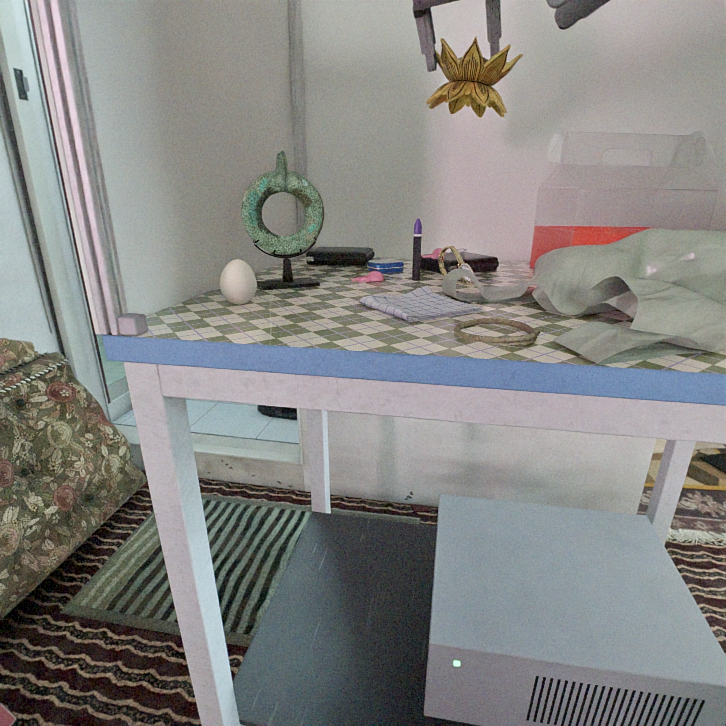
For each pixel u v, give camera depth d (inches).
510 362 14.47
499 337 15.63
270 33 29.62
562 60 30.83
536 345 15.89
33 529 44.86
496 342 15.66
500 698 25.94
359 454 60.21
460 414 15.84
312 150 35.92
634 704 24.28
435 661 25.81
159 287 20.29
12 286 55.37
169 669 39.50
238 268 20.41
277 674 30.15
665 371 13.70
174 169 20.71
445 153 34.26
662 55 29.67
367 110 34.19
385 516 58.96
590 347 14.66
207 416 75.46
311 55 33.56
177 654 40.86
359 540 42.21
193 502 20.73
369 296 21.55
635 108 31.01
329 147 35.62
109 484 55.00
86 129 14.82
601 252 20.22
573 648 24.94
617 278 18.37
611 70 30.50
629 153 32.03
